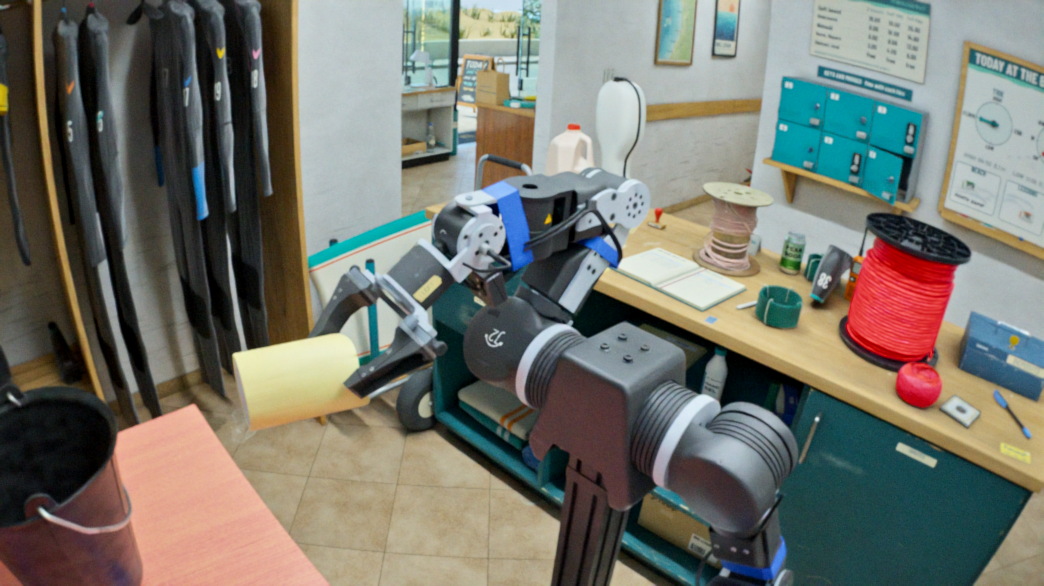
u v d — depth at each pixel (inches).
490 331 29.15
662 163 186.55
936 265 43.64
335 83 102.44
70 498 22.53
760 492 20.23
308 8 92.90
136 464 39.52
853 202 108.67
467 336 29.97
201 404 97.59
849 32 97.44
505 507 82.31
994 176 84.13
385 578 69.70
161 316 93.56
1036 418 39.94
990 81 79.19
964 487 38.52
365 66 105.33
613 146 95.70
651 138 177.62
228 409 97.20
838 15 97.79
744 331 53.52
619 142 94.43
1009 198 82.84
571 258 28.80
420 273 24.31
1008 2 71.16
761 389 66.41
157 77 72.63
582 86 148.29
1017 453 35.98
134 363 77.70
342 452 90.44
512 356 28.02
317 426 95.53
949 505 39.78
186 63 60.89
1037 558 63.34
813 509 50.35
